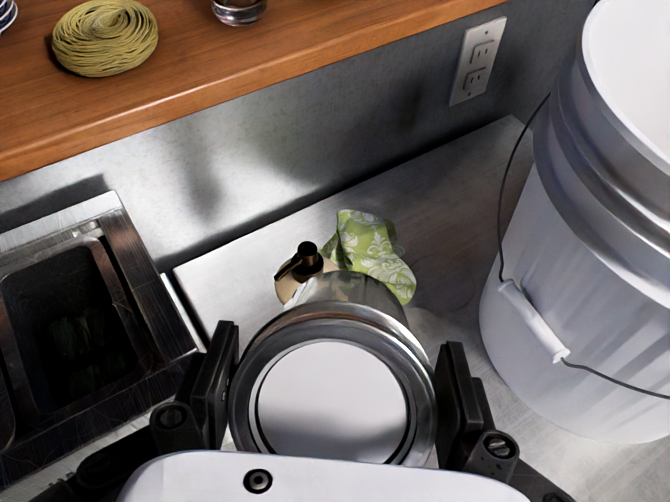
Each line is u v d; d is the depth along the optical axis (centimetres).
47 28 53.4
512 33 72.6
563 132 37.7
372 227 62.7
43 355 48.5
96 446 38.3
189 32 53.7
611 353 41.9
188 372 17.4
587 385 47.0
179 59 50.9
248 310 63.0
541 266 44.3
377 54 61.1
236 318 62.3
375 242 62.6
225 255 67.7
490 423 16.6
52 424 39.2
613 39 44.5
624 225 32.8
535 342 49.4
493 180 77.0
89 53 46.3
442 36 65.1
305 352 17.5
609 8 40.3
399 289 64.4
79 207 50.5
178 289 72.1
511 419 56.0
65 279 51.1
